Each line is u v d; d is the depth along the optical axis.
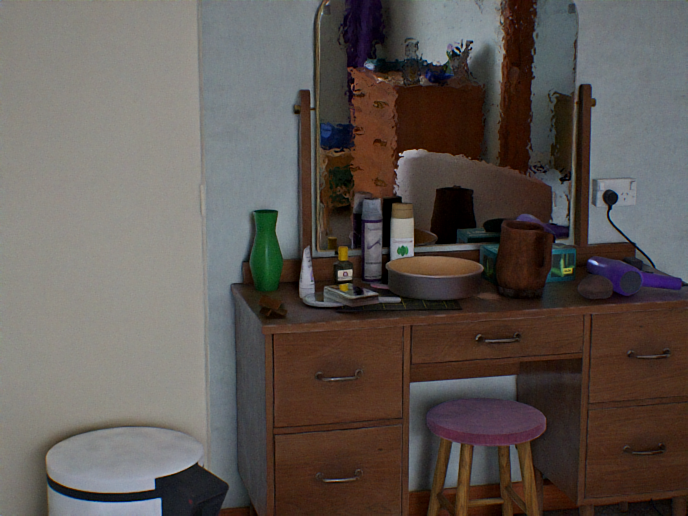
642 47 3.677
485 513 3.830
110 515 2.495
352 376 3.132
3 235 2.747
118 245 2.807
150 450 2.607
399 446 3.239
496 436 3.220
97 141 2.754
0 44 2.672
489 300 3.323
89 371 2.845
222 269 3.523
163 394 2.893
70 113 2.730
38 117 2.717
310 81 3.479
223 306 3.543
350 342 3.156
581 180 3.642
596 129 3.693
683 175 3.783
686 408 3.405
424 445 3.759
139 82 2.751
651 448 3.404
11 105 2.700
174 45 2.752
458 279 3.301
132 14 2.720
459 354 3.228
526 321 3.252
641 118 3.718
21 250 2.761
